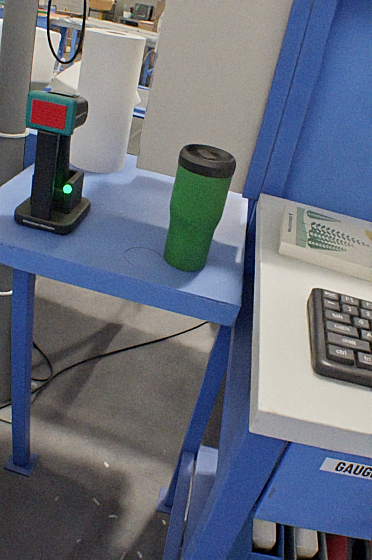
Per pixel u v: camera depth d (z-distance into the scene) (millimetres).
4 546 1074
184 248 692
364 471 405
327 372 430
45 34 1418
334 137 830
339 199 876
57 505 1214
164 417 1588
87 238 736
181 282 681
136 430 1513
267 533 693
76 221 741
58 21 4984
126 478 1342
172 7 755
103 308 2057
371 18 736
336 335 461
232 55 775
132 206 875
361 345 454
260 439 410
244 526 735
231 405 609
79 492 1266
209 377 1049
